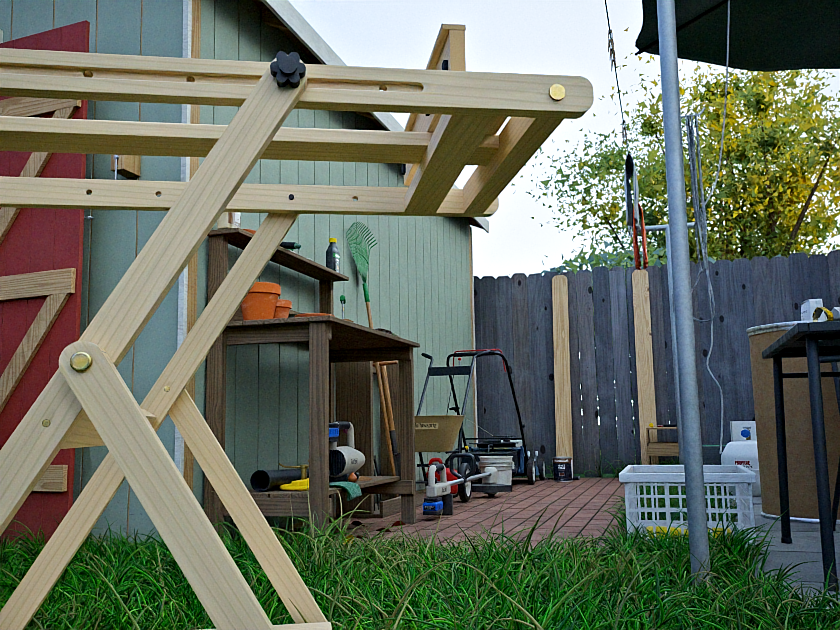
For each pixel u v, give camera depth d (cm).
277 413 379.5
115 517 306.9
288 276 398.7
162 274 73.4
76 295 305.5
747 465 473.4
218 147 75.7
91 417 69.0
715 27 349.2
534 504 485.7
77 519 110.8
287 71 75.8
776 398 320.4
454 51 84.8
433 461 584.6
